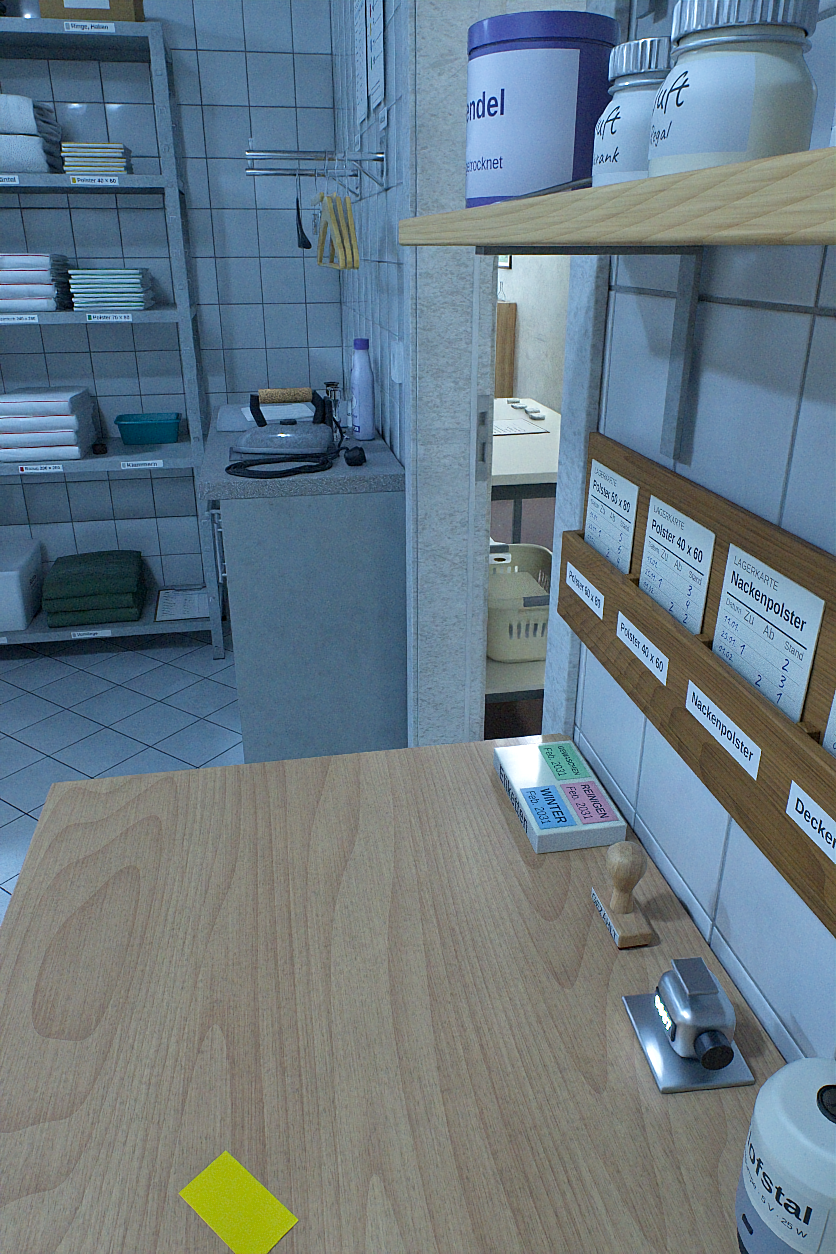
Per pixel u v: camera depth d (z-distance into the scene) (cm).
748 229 22.3
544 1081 57.2
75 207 287.6
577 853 78.6
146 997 63.6
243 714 209.2
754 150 34.7
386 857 78.1
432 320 172.0
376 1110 55.3
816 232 19.7
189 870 76.5
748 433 58.5
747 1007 62.7
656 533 69.1
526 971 65.8
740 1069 57.4
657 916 71.2
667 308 68.6
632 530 73.5
